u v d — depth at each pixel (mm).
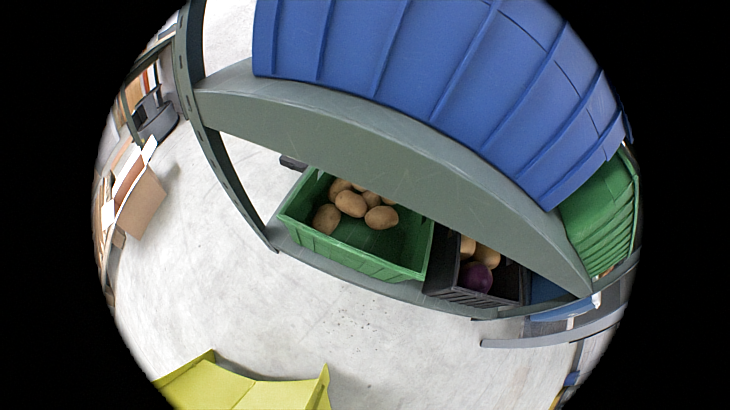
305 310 447
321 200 504
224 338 308
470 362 438
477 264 412
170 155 514
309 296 472
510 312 400
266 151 694
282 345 369
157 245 324
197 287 351
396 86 82
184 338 224
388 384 367
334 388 330
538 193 94
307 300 464
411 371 404
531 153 76
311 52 72
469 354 458
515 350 474
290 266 501
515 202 88
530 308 325
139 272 208
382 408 307
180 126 624
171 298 273
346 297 500
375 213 427
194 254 397
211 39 249
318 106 80
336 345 414
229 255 450
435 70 66
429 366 421
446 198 98
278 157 694
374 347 434
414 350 449
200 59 64
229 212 517
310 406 155
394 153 86
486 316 441
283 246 414
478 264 412
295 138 98
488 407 275
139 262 227
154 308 195
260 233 360
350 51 69
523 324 367
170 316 233
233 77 88
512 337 515
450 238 425
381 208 440
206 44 263
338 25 55
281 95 80
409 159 86
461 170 83
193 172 531
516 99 57
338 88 92
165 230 370
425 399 339
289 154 112
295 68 83
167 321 212
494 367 422
